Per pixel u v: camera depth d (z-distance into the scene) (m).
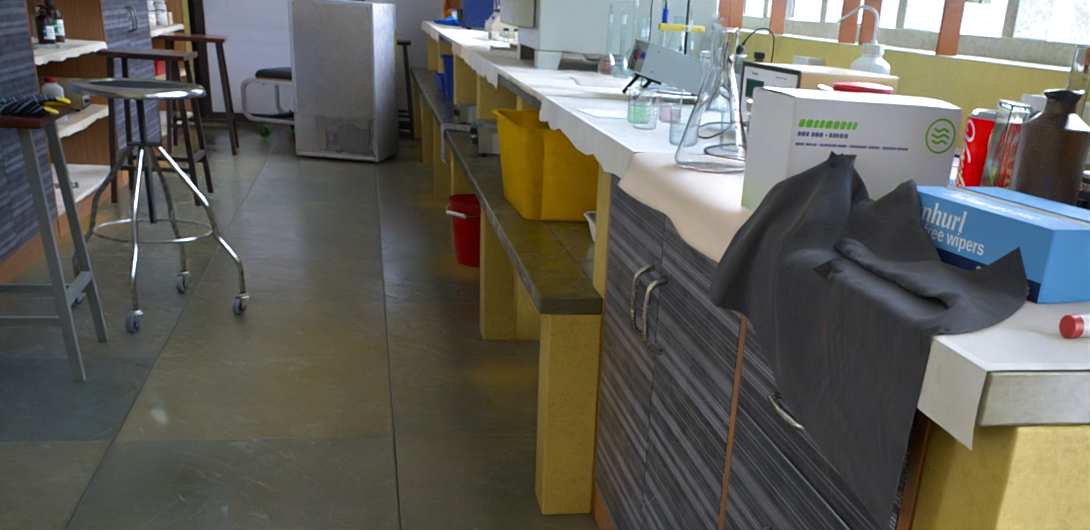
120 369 2.791
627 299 1.826
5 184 3.451
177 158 4.994
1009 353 0.740
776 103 1.106
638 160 1.559
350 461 2.358
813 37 2.994
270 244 4.212
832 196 1.019
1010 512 0.754
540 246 2.387
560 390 2.075
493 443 2.510
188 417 2.524
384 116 6.330
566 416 2.101
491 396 2.802
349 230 4.554
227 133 7.037
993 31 3.050
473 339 3.251
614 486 1.975
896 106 1.095
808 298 0.970
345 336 3.187
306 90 6.151
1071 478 0.754
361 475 2.295
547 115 2.368
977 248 0.939
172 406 2.580
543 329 2.086
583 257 2.316
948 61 2.069
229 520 2.064
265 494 2.178
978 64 1.968
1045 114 1.084
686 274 1.478
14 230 3.523
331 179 5.693
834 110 1.079
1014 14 2.109
